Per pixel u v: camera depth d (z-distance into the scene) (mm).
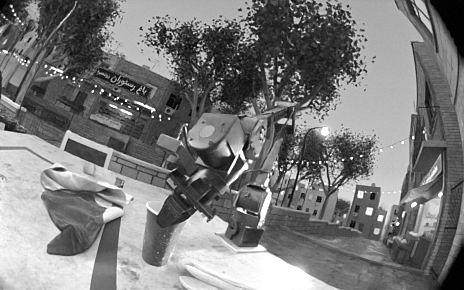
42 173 227
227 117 220
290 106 531
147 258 216
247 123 287
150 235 220
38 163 310
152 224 220
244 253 394
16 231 68
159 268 216
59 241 125
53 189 244
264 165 529
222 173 249
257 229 444
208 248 370
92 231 207
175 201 185
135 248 246
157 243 217
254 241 441
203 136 212
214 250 368
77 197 283
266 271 304
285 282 257
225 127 208
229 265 305
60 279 76
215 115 232
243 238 420
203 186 228
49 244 108
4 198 81
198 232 466
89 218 234
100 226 220
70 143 979
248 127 283
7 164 149
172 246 233
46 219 152
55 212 181
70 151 975
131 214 399
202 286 197
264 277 274
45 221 145
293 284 248
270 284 245
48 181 237
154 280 179
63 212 203
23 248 60
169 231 222
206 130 217
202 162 250
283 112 523
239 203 457
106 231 250
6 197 88
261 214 422
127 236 275
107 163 1222
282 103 592
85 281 103
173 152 265
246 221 444
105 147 1222
